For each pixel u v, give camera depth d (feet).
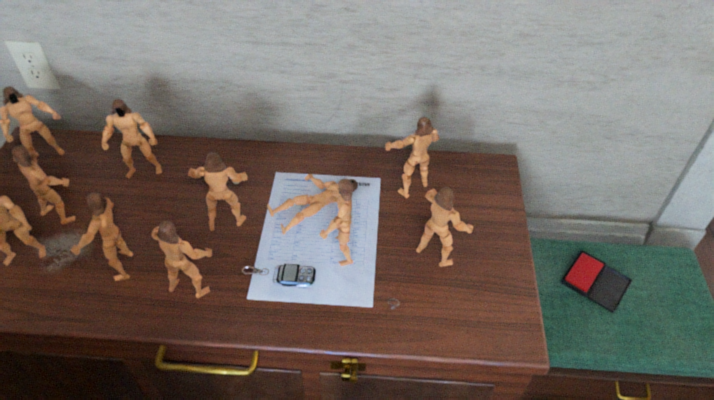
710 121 3.932
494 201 3.714
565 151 4.217
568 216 4.736
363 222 3.581
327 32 3.616
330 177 3.832
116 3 3.562
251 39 3.689
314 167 3.892
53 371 3.481
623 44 3.544
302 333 3.073
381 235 3.517
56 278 3.278
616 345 3.765
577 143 4.153
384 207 3.666
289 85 3.938
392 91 3.919
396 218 3.608
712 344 3.780
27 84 4.060
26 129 3.684
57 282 3.261
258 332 3.073
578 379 3.819
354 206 3.667
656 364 3.708
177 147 4.001
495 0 3.386
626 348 3.752
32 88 4.105
